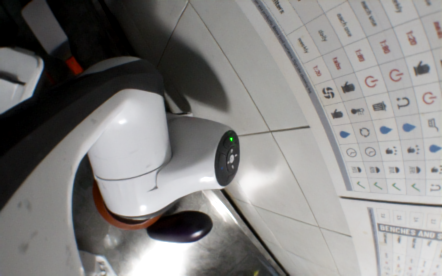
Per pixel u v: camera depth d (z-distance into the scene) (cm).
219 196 53.2
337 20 10.9
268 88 20.9
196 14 21.4
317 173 22.9
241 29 18.3
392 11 7.7
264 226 51.4
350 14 10.0
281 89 19.6
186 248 57.3
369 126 13.8
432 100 8.5
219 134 21.5
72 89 8.0
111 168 16.3
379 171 15.0
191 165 20.1
